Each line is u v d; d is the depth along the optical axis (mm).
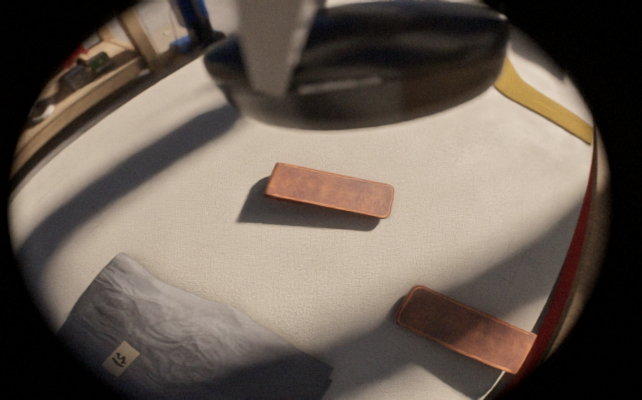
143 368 239
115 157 385
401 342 274
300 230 332
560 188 357
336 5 109
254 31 76
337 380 258
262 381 236
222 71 129
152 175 369
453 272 307
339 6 107
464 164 375
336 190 339
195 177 367
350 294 298
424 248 321
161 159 381
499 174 367
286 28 72
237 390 231
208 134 401
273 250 321
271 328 282
